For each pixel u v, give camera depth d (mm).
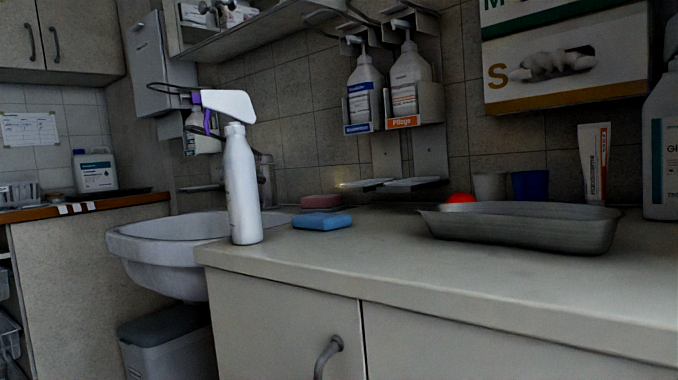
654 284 349
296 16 1033
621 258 426
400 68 849
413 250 539
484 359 382
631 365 304
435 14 844
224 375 720
